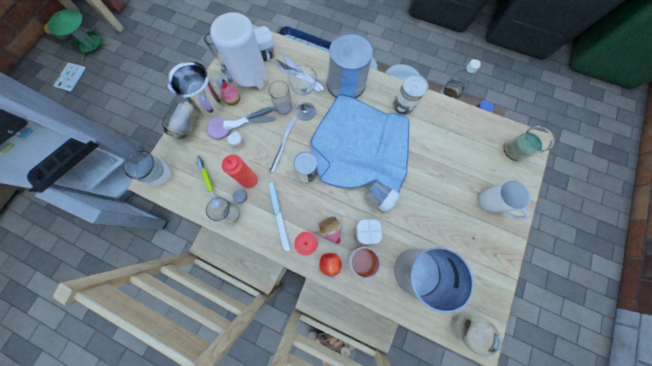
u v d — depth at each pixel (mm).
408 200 735
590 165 1498
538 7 1420
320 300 917
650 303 1177
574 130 1558
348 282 679
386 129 779
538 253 1373
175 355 493
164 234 1434
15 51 1723
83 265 1397
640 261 1281
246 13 1843
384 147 766
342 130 795
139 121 1626
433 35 1764
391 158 768
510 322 1288
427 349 1263
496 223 714
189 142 795
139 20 1843
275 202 728
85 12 1872
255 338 1289
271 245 708
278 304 1328
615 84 1635
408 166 762
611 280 1331
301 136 794
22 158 957
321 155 765
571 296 1315
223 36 644
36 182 991
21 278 1385
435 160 766
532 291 1324
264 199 743
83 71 1734
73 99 1677
